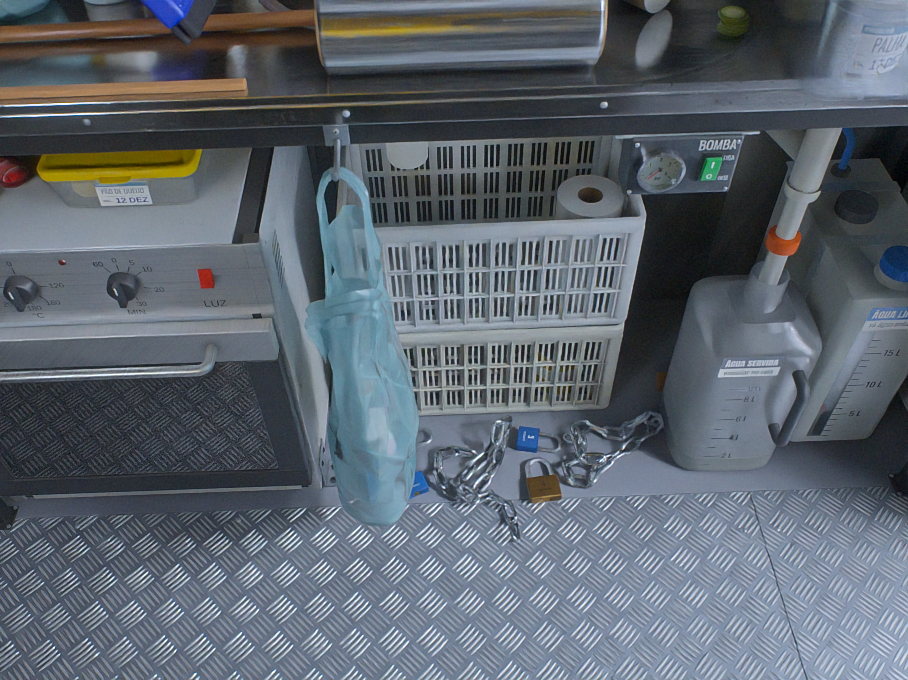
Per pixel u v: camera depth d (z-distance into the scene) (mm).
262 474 1475
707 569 1487
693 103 914
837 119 953
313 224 1596
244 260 1132
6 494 1497
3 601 1471
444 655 1396
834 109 943
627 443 1643
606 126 950
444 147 1595
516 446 1650
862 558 1496
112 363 1238
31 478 1469
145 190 1136
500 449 1644
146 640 1421
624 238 1375
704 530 1539
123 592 1479
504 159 1574
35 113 897
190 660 1397
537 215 1680
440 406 1696
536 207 1713
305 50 952
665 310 1904
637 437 1654
